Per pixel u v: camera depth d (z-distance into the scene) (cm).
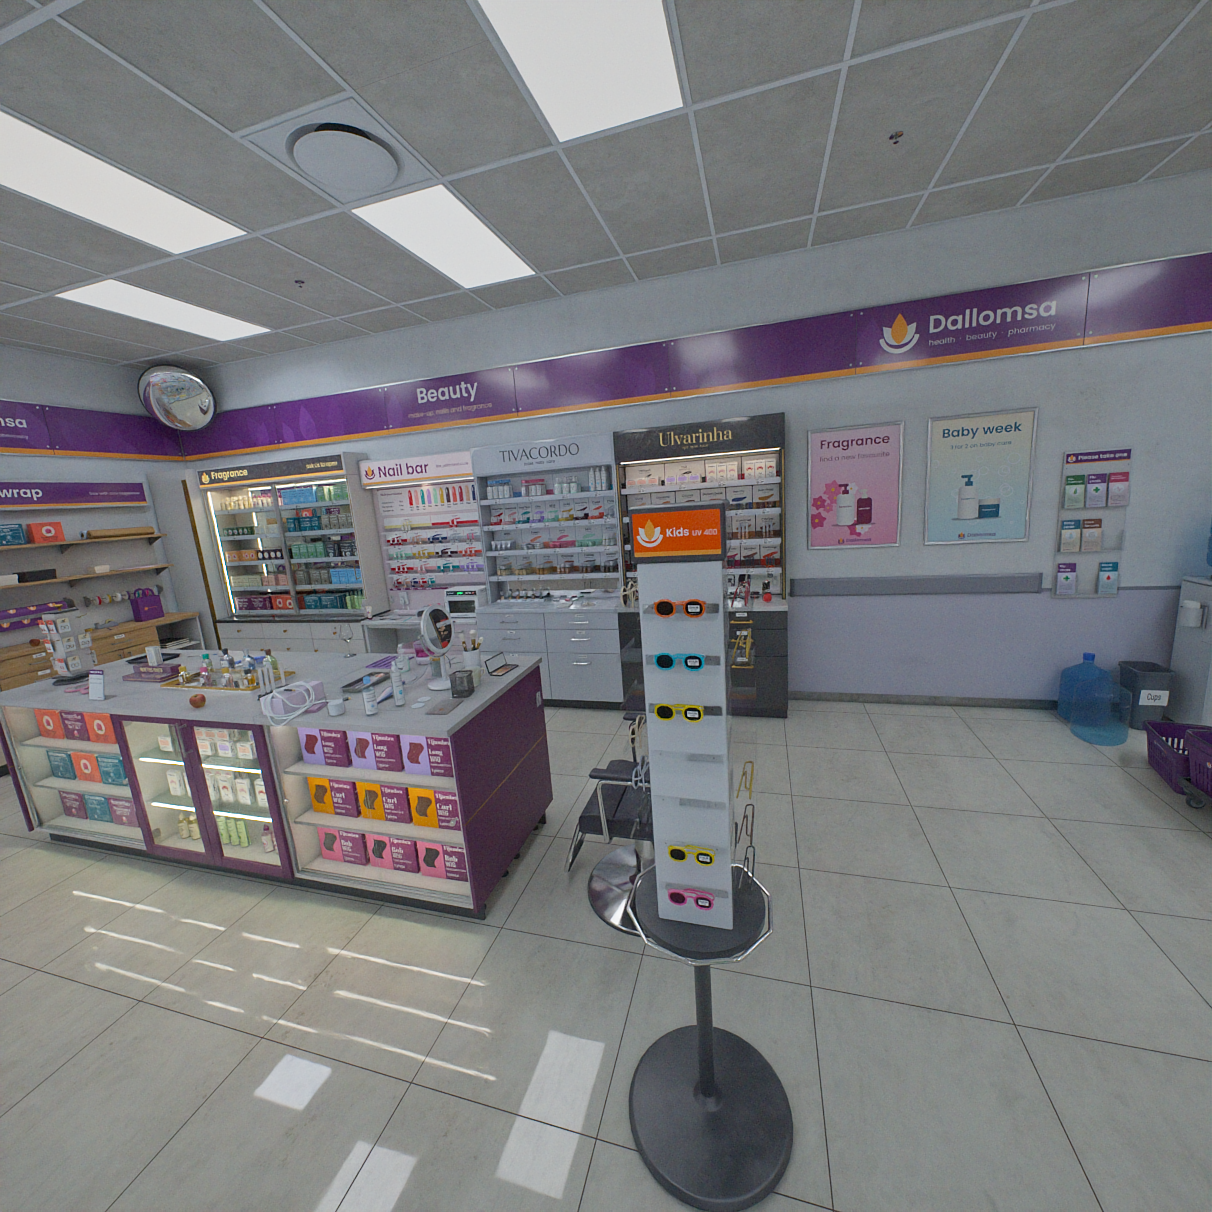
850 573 392.8
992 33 193.0
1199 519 328.7
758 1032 167.6
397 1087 159.4
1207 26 197.2
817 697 417.6
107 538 466.2
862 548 387.0
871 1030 165.6
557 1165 137.8
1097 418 332.9
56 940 228.0
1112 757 307.6
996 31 192.3
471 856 208.5
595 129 226.8
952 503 364.4
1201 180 298.1
